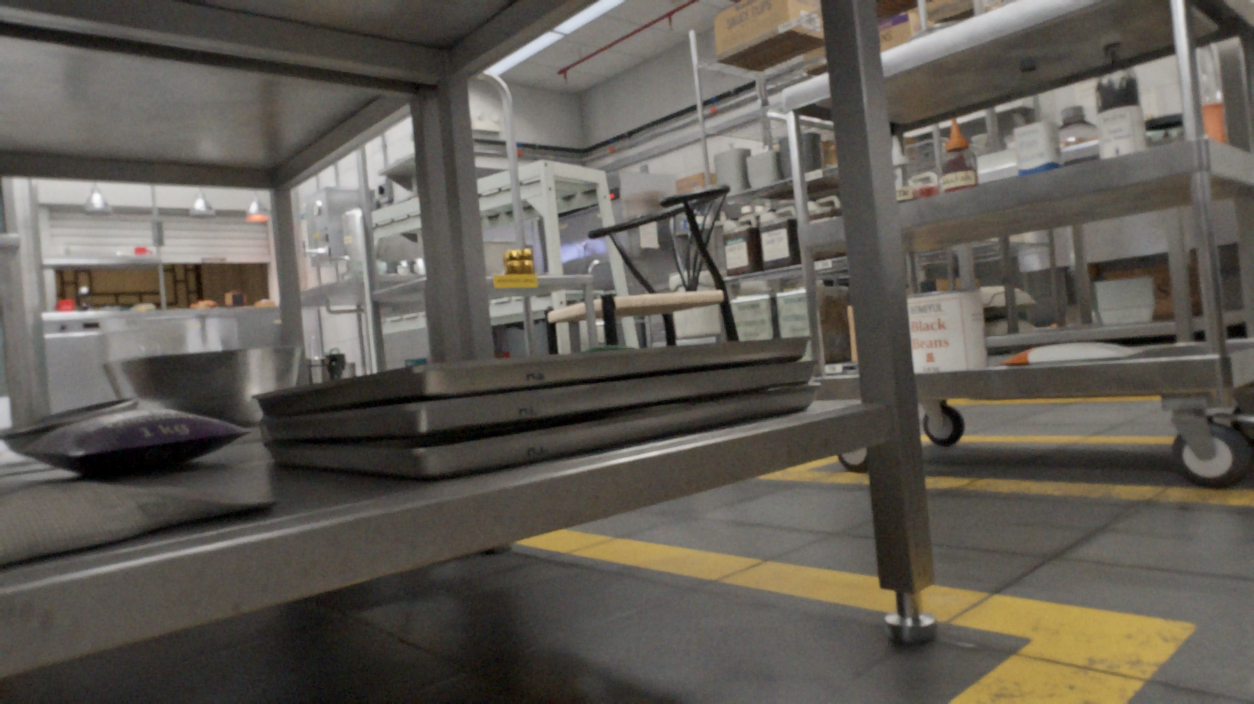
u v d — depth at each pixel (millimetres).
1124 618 746
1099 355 1475
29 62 1157
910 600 751
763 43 3748
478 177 10383
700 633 825
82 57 1160
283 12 1090
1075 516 1137
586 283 2049
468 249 1273
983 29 1380
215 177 1789
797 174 1691
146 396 1411
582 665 770
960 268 2950
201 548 361
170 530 411
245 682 806
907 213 1513
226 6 1055
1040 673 650
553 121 8859
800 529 1233
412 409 489
